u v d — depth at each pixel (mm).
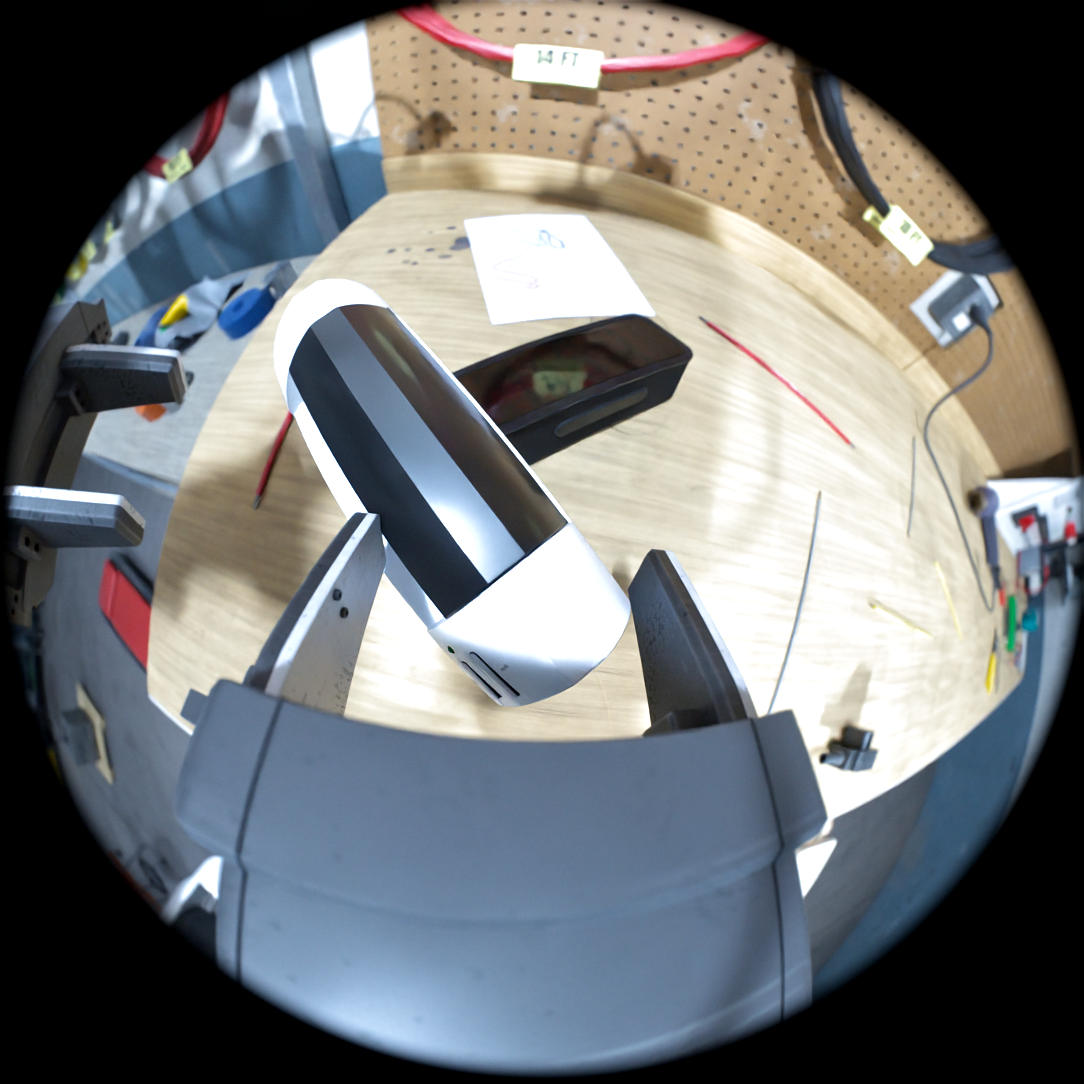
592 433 210
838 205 163
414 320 225
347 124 159
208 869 117
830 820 466
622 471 211
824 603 208
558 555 90
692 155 195
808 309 306
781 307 292
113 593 702
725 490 217
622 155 222
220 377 321
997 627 263
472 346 222
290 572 175
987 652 240
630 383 178
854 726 187
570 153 239
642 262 272
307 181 217
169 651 145
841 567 217
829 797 170
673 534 205
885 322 276
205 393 313
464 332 225
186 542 166
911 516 244
